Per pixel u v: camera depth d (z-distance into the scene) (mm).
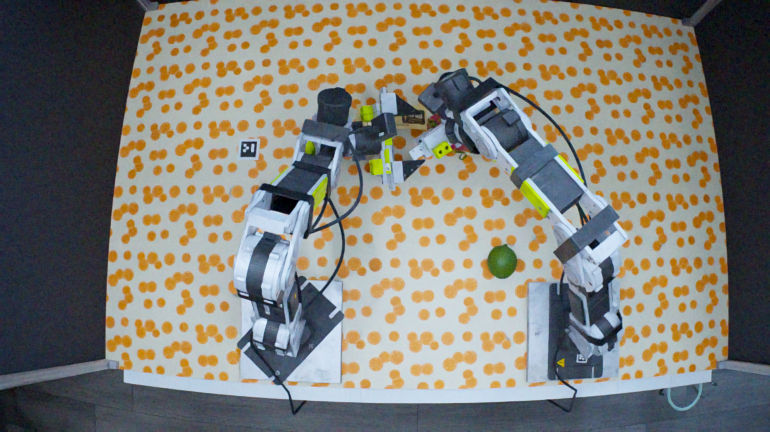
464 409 1887
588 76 1156
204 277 1082
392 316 1067
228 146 1130
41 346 802
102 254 1061
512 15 1183
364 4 1188
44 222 832
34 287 794
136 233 1098
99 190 1045
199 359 1052
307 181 801
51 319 844
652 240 1090
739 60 993
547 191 703
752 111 962
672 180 1113
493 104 809
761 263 937
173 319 1066
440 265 1084
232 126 1138
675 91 1152
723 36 1047
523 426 1872
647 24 1184
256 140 1132
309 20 1182
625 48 1171
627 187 1111
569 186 701
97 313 1028
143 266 1086
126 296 1074
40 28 763
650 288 1072
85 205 986
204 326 1064
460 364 1049
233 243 1094
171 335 1060
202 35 1180
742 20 959
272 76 1158
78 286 953
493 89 778
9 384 673
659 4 1136
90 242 1008
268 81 1156
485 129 741
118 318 1066
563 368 1019
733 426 1844
